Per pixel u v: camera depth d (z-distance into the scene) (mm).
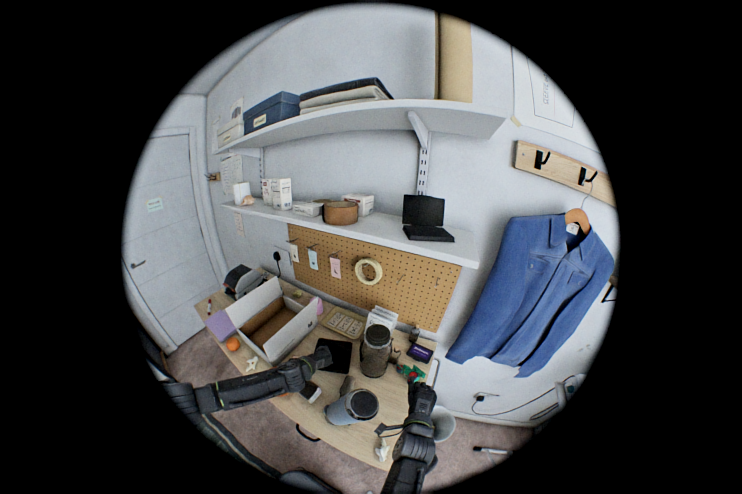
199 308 716
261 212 583
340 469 605
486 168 422
